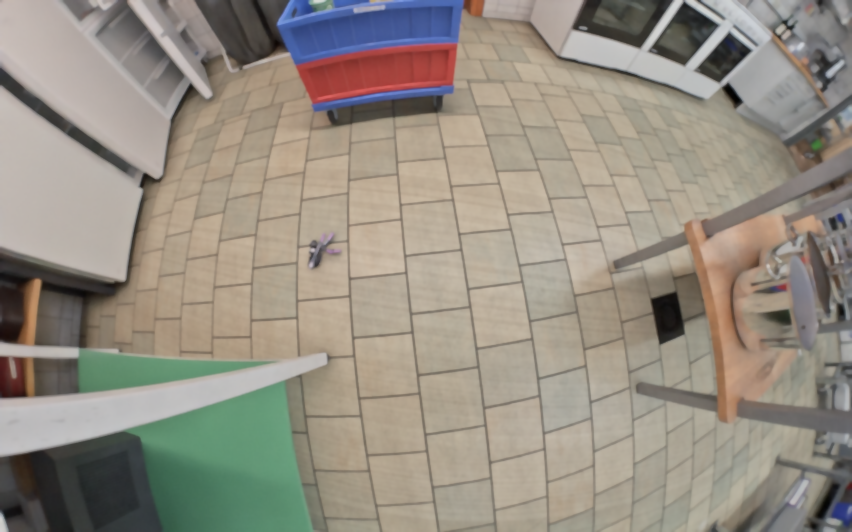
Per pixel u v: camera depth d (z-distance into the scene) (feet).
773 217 1.635
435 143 3.208
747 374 1.136
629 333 2.550
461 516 1.963
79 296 2.236
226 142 3.240
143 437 1.357
